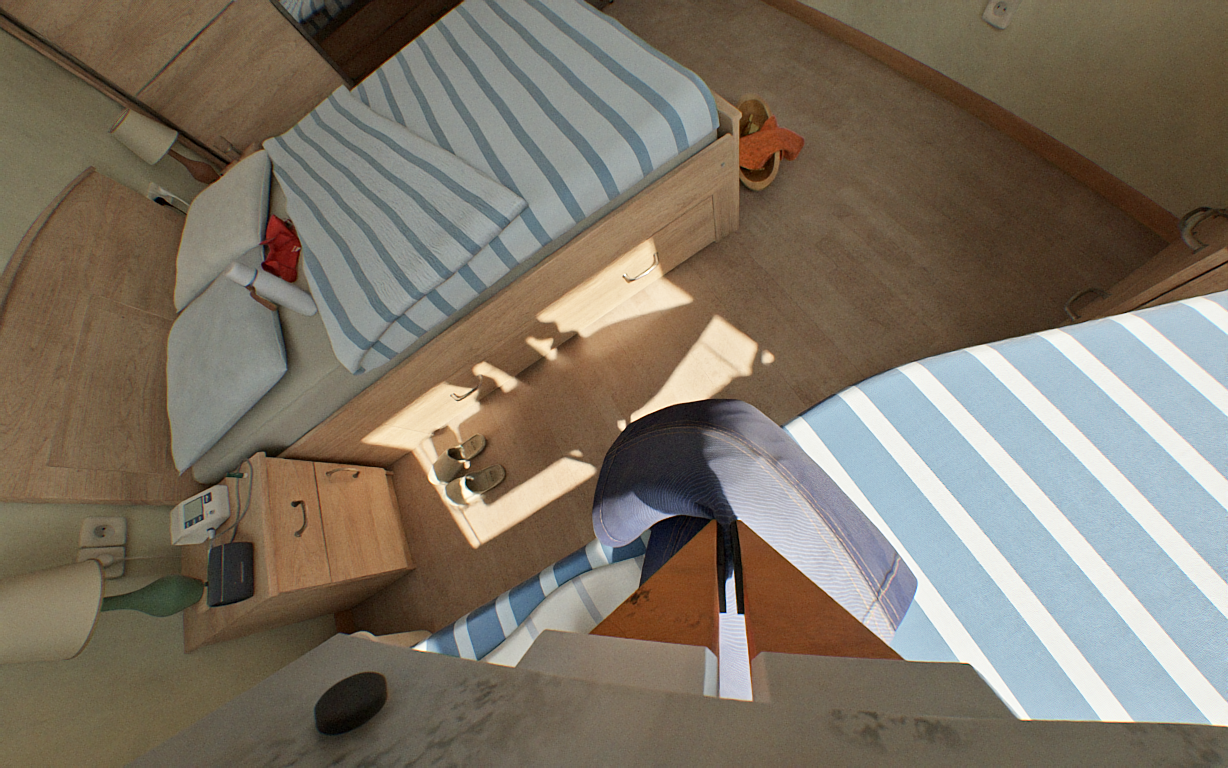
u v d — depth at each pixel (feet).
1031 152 3.519
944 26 3.586
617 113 2.974
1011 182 3.499
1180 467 0.588
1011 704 0.574
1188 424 0.601
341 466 4.035
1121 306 1.809
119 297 3.754
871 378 0.819
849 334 3.568
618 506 0.597
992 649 0.607
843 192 4.040
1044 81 3.115
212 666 2.988
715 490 0.415
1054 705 0.554
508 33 3.972
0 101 3.681
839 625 0.186
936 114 3.976
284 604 3.084
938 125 3.928
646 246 3.772
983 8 3.189
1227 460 0.567
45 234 3.386
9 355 2.736
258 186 4.448
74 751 2.104
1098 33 2.594
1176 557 0.555
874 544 0.559
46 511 2.595
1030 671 0.579
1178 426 0.606
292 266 3.890
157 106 5.464
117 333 3.568
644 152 2.879
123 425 3.230
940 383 0.764
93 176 4.128
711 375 3.872
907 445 0.750
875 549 0.552
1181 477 0.584
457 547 4.157
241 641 3.276
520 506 4.076
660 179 3.203
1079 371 0.687
